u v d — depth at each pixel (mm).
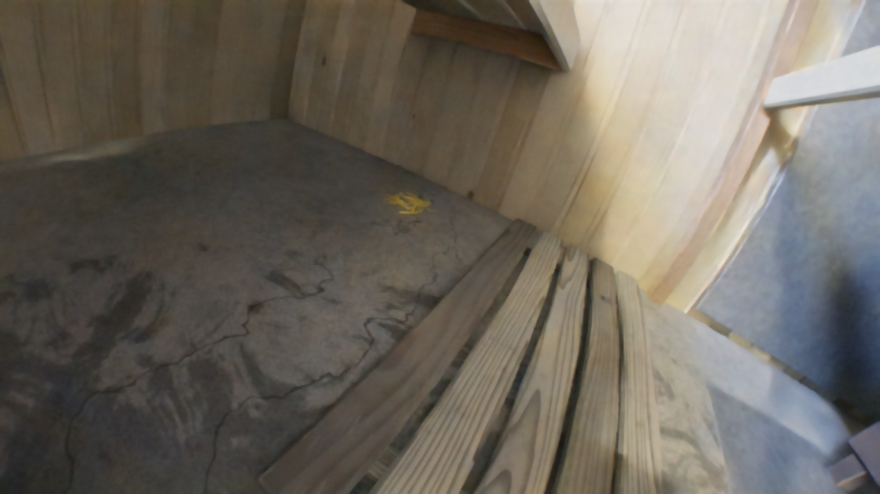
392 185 774
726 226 512
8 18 226
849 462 196
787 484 211
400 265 487
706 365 448
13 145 330
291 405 242
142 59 541
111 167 460
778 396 393
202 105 789
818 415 348
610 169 628
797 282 409
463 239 624
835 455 249
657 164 566
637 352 384
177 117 730
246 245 413
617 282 593
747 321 499
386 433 215
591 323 422
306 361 289
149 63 565
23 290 179
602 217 675
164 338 240
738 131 435
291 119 1122
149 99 619
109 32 428
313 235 489
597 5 506
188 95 732
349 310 372
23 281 186
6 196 259
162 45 570
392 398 246
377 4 766
